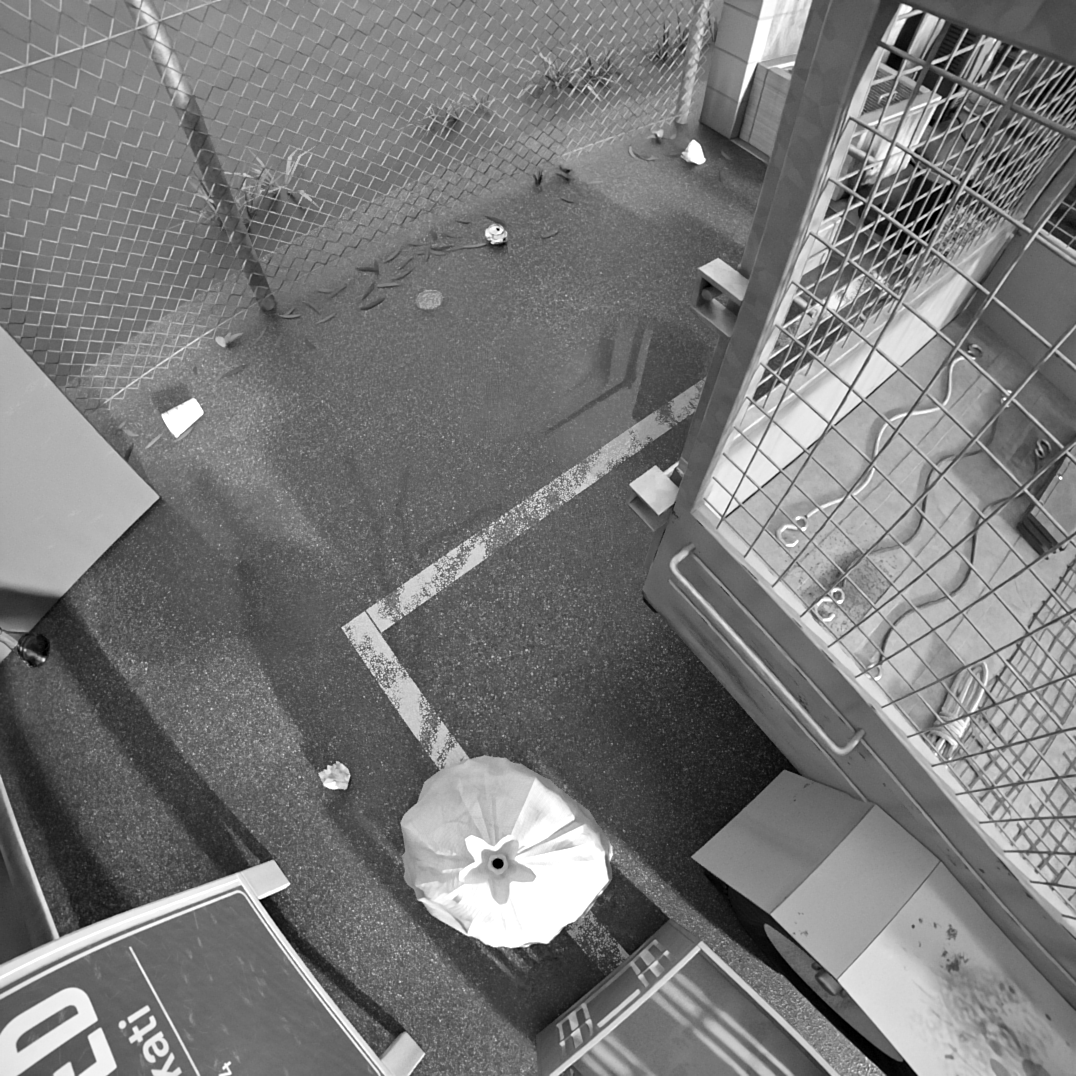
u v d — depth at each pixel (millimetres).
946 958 631
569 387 1810
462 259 2040
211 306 1971
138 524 1619
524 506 1648
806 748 877
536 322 1916
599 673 1469
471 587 1555
